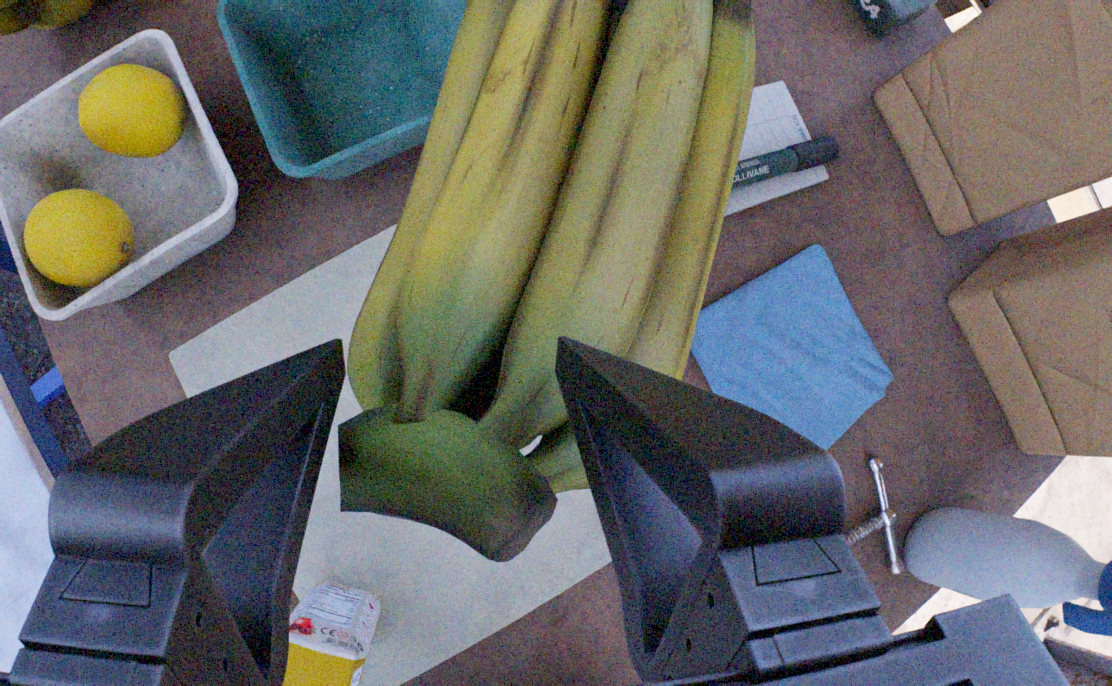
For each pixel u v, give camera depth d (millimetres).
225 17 331
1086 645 1312
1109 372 348
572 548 401
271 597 95
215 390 98
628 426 104
